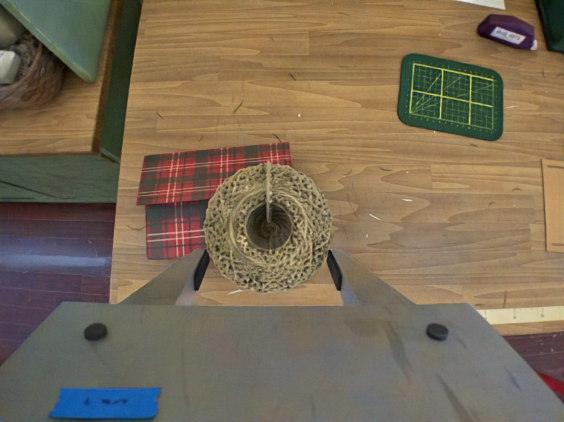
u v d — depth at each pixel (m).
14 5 0.384
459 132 0.508
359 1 0.552
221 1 0.558
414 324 0.093
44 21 0.447
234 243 0.158
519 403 0.064
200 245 0.423
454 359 0.079
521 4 0.548
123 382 0.070
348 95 0.525
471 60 0.531
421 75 0.524
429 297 0.474
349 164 0.507
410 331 0.090
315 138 0.515
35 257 1.400
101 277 1.381
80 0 0.530
